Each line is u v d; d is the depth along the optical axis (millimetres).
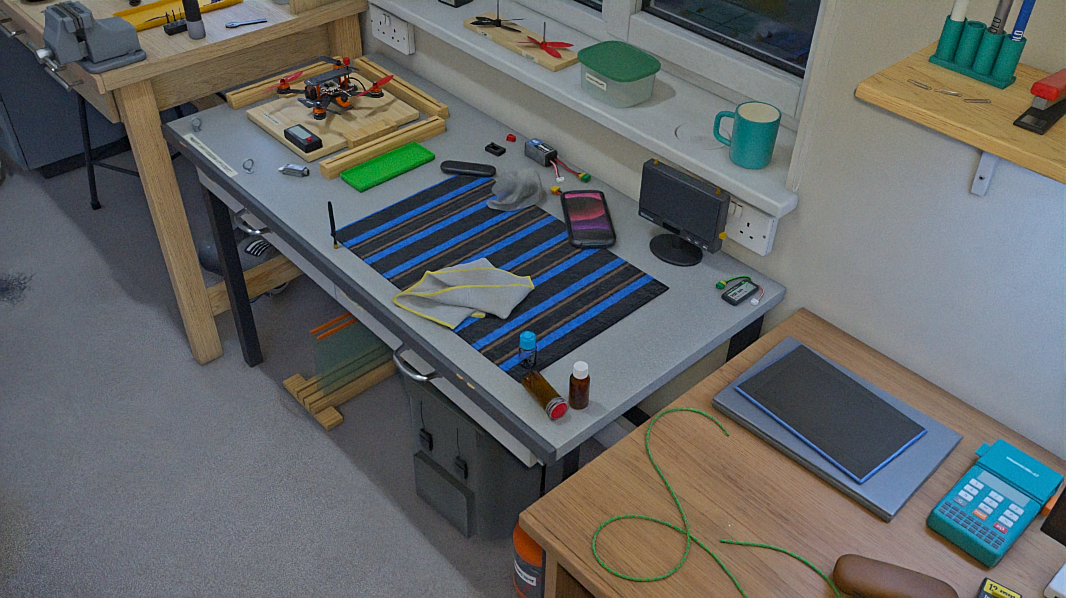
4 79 3048
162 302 2819
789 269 1700
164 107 2208
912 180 1435
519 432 1454
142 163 2190
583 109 1858
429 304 1654
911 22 1327
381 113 2150
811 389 1509
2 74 3036
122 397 2516
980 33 1175
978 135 1094
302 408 2499
